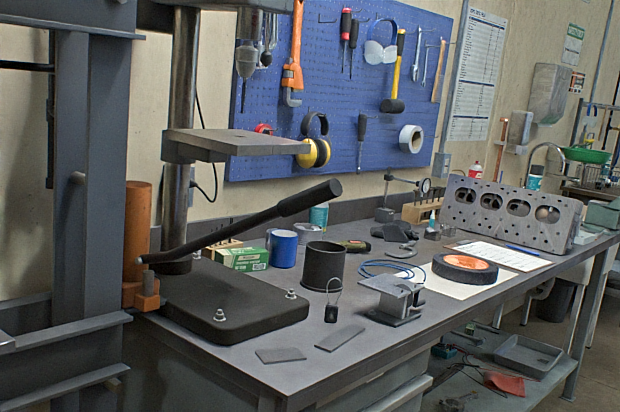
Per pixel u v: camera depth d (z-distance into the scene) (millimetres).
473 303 1640
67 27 954
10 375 1058
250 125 1877
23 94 1354
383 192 2608
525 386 2697
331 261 1572
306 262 1602
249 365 1155
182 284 1418
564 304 4116
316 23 1994
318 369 1171
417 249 2118
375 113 2377
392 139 2517
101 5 1023
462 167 3137
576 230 2307
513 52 3275
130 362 1513
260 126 1880
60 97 1130
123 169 1142
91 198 1106
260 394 1152
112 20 1044
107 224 1144
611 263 3588
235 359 1172
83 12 1002
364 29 2197
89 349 1170
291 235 1789
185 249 1142
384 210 2433
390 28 2317
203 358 1258
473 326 3211
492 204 2447
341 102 2196
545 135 3960
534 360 2967
